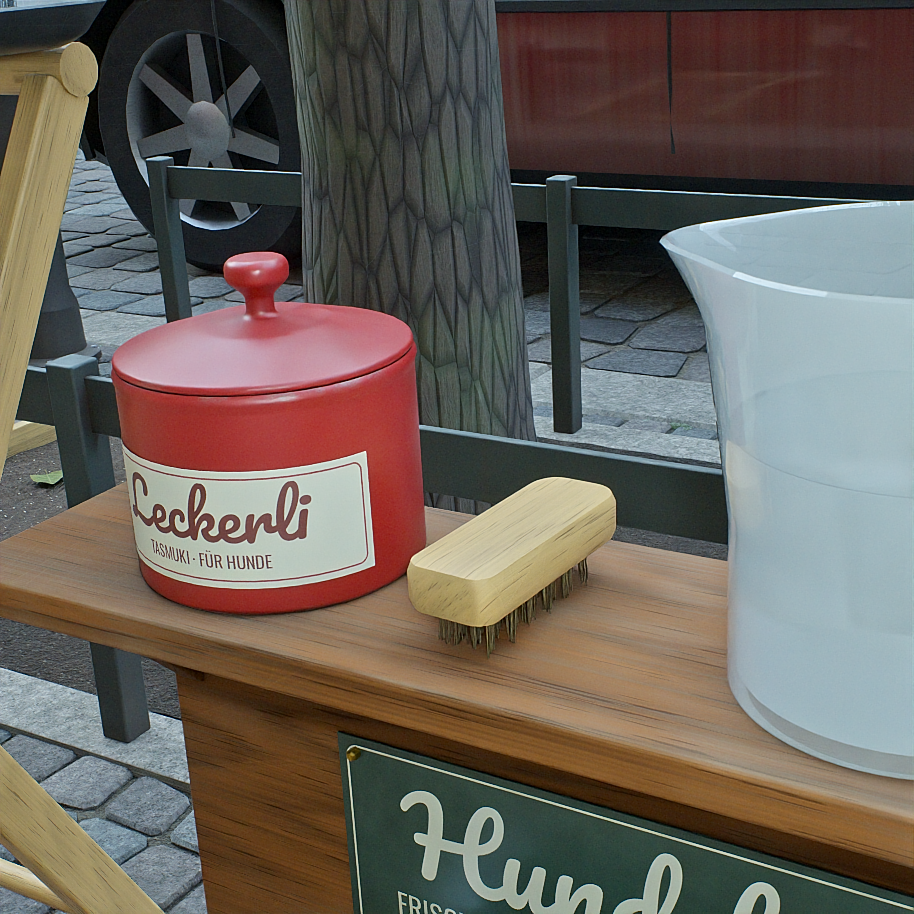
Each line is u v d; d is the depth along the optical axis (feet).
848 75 7.498
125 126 10.193
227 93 9.707
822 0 7.385
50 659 4.845
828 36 7.478
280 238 9.798
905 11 7.242
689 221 6.061
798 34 7.552
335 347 1.695
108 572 1.860
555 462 3.239
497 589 1.542
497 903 2.116
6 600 1.858
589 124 8.356
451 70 4.543
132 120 10.193
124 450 1.760
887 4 7.231
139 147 10.244
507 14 8.358
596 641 1.615
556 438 6.625
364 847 2.224
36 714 4.505
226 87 9.962
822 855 1.804
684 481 3.084
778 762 1.371
